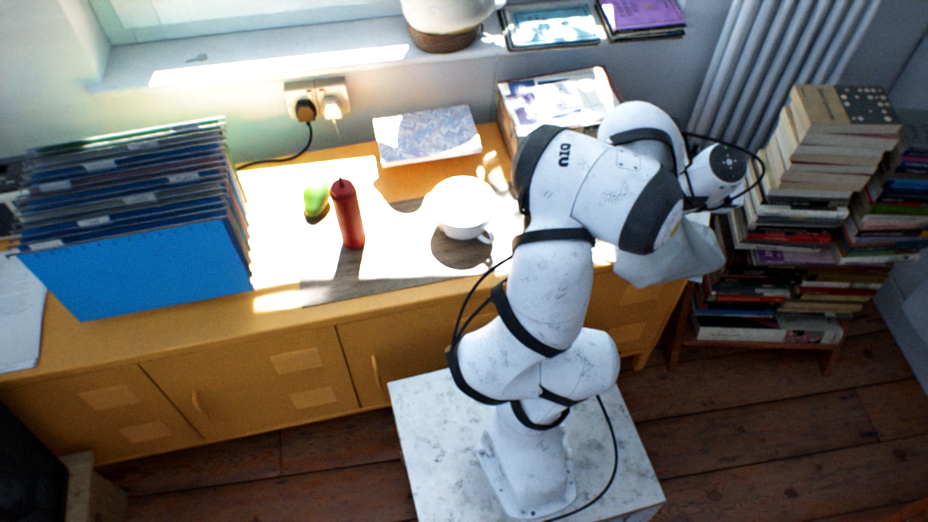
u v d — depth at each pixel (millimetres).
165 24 1547
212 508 1748
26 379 1297
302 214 1515
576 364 988
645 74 1729
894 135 1257
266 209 1524
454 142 1541
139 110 1578
